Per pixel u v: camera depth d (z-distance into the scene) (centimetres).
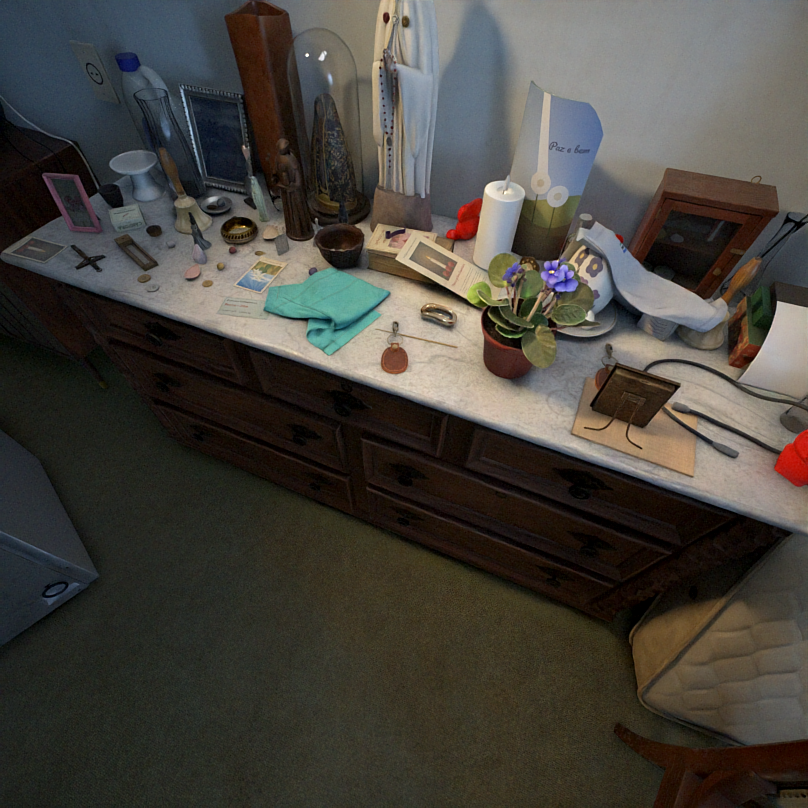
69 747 108.9
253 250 93.5
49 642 121.9
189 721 111.8
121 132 123.8
